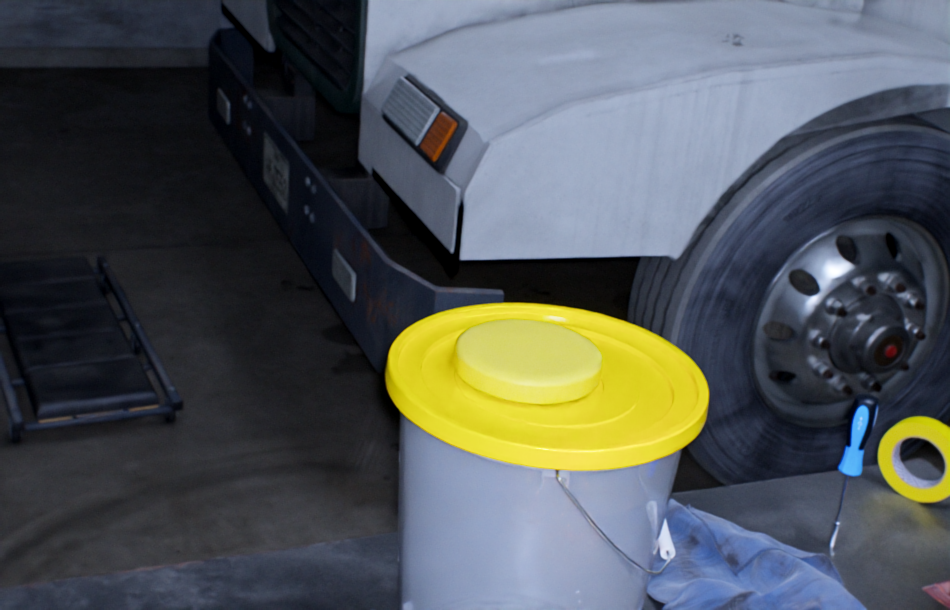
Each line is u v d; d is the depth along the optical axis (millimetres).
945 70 3024
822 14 3317
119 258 4594
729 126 2865
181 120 6100
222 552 3099
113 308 4229
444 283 4676
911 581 1737
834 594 1603
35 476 3311
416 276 2877
